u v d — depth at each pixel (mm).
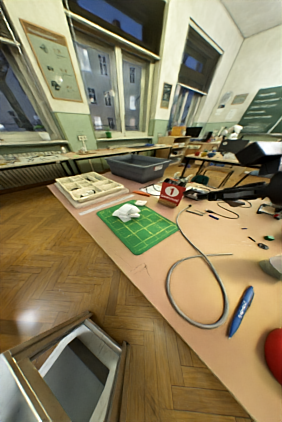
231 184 2217
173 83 2393
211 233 371
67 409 327
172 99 2630
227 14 2156
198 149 3110
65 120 1729
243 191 179
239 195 173
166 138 2739
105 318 639
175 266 277
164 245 333
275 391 146
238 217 434
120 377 335
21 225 1283
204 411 425
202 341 181
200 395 451
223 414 420
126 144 2799
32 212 1489
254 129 3379
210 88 3143
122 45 1697
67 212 1484
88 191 566
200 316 205
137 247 325
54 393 347
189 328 193
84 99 1705
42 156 1578
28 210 1528
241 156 154
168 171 2964
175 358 524
